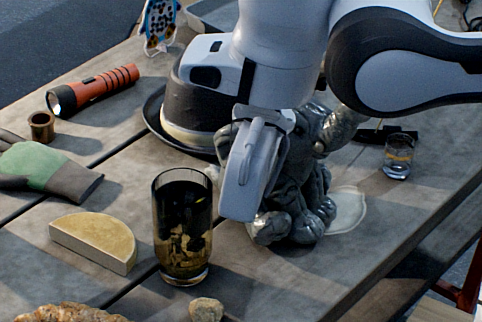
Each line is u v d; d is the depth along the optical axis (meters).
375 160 1.665
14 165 1.600
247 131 1.006
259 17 0.944
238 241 1.511
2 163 1.608
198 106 1.650
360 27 0.866
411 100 0.883
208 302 1.372
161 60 1.891
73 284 1.437
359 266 1.472
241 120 1.023
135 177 1.625
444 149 1.690
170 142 1.657
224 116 1.656
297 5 0.928
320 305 1.410
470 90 0.890
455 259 2.228
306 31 0.948
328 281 1.447
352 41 0.868
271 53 0.961
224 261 1.478
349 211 1.564
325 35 0.973
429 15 0.913
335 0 0.945
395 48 0.856
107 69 1.866
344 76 0.878
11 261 1.471
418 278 2.152
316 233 1.484
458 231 2.269
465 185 1.627
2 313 1.390
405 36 0.857
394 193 1.600
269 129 1.014
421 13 0.892
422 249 2.222
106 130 1.720
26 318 1.345
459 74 0.877
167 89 1.681
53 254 1.484
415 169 1.648
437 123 1.747
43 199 1.591
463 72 0.877
